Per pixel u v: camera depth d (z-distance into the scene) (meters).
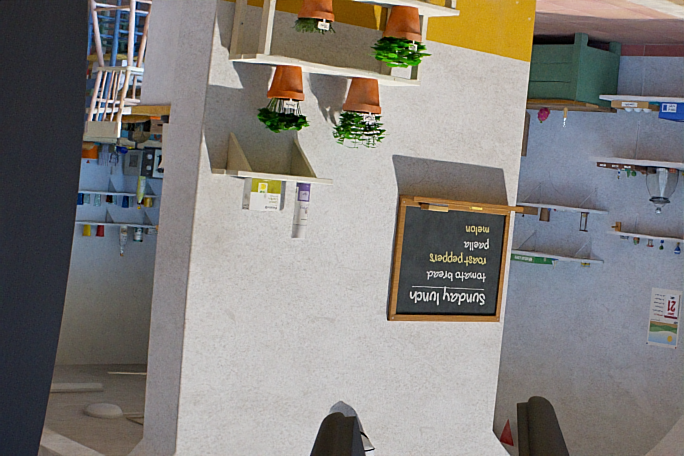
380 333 5.373
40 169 0.065
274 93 4.632
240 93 4.711
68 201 0.072
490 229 5.732
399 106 5.272
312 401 5.165
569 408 8.629
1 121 0.058
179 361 4.706
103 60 7.827
